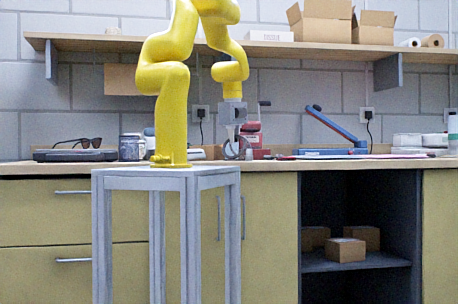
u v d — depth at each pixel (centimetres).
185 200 127.9
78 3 232.5
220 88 246.0
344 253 199.8
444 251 198.2
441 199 197.8
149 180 131.7
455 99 274.0
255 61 250.2
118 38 208.7
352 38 244.5
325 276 256.9
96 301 137.6
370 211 234.6
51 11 230.0
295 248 185.2
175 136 144.7
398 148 250.7
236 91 195.3
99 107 234.7
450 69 272.2
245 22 249.2
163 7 240.7
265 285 182.8
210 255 178.5
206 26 172.4
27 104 228.0
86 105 233.5
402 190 207.7
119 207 171.9
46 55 205.6
